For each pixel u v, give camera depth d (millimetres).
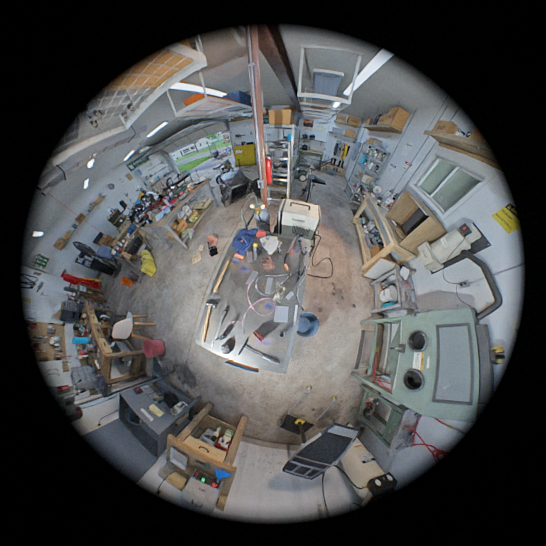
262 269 897
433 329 343
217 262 1923
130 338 1223
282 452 481
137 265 2012
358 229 2003
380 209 1279
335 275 1781
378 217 1314
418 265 885
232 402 997
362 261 1882
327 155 3238
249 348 670
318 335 1428
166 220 1329
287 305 786
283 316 752
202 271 1861
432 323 366
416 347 446
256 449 503
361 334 1231
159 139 1820
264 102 1369
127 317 1024
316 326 1307
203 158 7703
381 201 1423
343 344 1338
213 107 578
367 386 965
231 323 739
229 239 2119
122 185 1959
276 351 661
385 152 1015
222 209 2558
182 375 1111
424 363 299
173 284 1768
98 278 1833
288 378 1187
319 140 2706
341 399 944
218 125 2276
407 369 414
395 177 1090
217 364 1260
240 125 2484
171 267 1922
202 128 2130
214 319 747
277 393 1086
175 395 810
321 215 2378
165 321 1476
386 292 1274
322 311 1564
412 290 904
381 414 508
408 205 820
